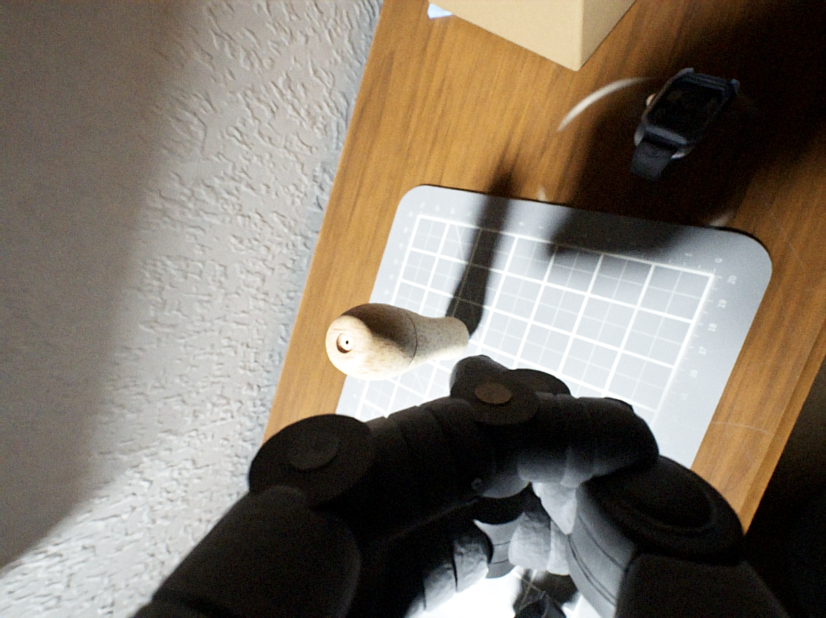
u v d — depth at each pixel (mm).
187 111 189
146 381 215
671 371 162
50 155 149
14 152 140
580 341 181
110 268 181
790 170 148
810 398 750
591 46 177
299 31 230
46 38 138
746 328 150
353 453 57
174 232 202
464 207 218
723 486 153
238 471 311
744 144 156
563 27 166
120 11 154
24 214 148
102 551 224
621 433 64
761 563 772
